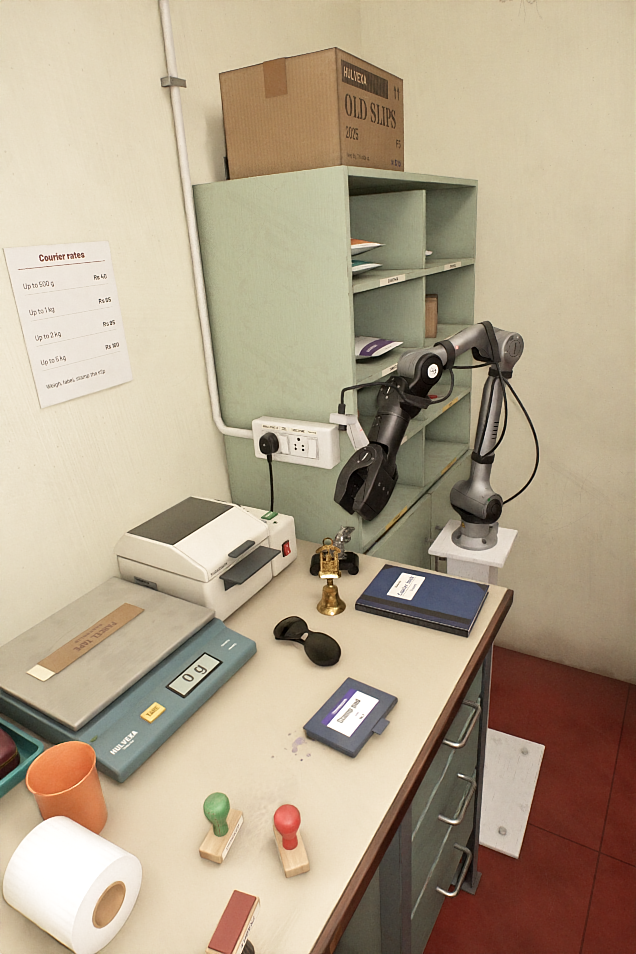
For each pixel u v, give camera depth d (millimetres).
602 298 1642
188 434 1352
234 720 872
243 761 802
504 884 1419
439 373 1162
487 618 1057
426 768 795
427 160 1749
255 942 591
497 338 1251
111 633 967
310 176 1092
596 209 1574
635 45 1409
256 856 676
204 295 1297
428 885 1055
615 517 1836
